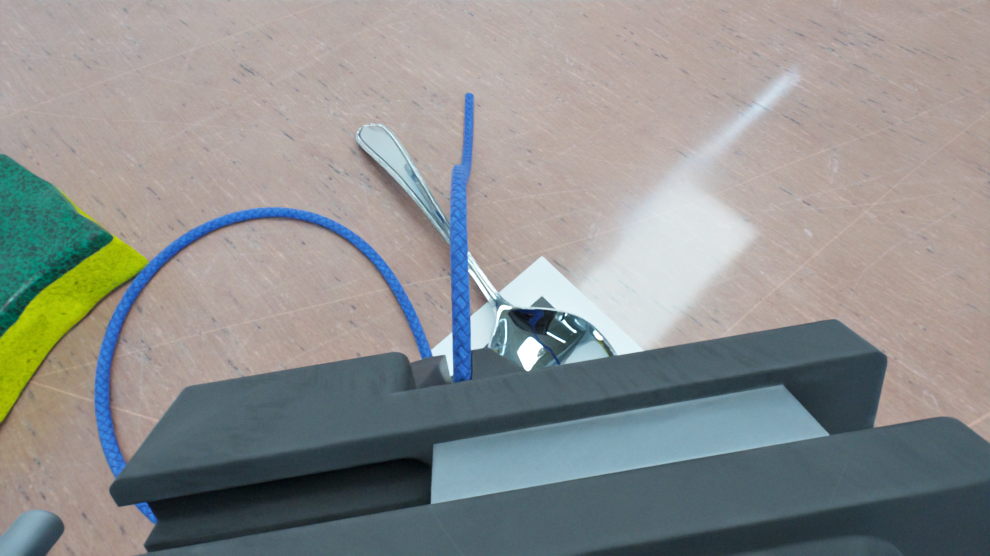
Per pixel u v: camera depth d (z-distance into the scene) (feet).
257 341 0.600
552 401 0.185
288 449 0.182
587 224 0.677
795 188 0.706
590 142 0.740
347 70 0.801
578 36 0.841
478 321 0.613
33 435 0.550
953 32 0.852
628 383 0.188
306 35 0.837
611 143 0.739
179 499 0.200
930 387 0.582
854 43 0.838
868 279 0.643
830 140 0.745
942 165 0.726
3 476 0.532
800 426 0.169
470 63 0.810
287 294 0.628
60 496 0.524
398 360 0.224
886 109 0.773
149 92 0.777
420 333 0.592
